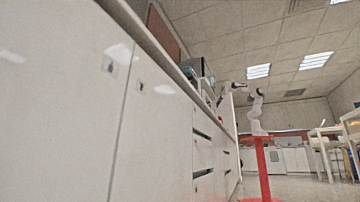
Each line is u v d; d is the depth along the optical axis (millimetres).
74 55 233
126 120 323
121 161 293
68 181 200
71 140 212
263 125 5210
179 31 2382
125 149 308
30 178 162
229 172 1775
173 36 2170
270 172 4414
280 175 4144
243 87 1912
